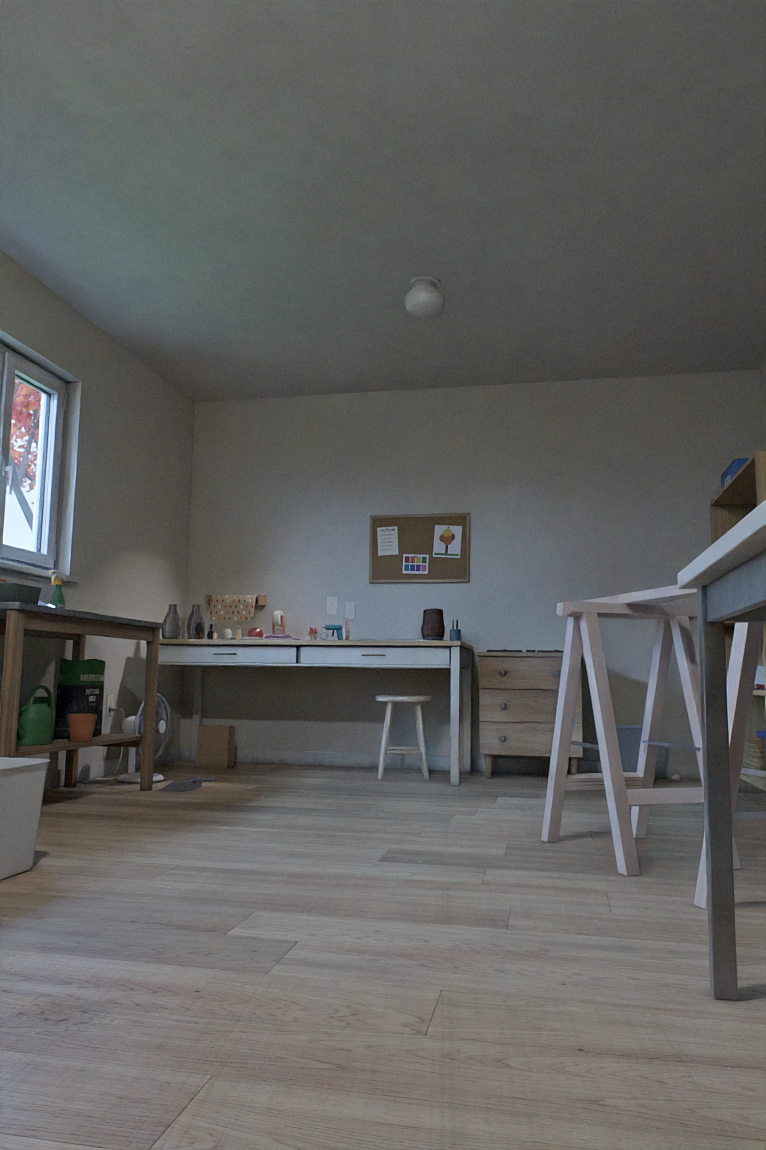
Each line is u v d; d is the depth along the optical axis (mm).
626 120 2675
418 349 4561
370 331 4333
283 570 5223
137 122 2719
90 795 3655
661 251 3486
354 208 3199
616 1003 1382
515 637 4876
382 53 2403
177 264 3656
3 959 1550
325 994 1402
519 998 1397
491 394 5090
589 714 4737
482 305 4013
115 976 1471
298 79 2513
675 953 1641
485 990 1431
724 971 1407
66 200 3173
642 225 3289
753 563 1142
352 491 5195
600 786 2763
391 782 4262
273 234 3396
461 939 1709
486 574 4958
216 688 5216
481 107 2624
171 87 2555
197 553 5357
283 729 5094
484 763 4811
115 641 4461
